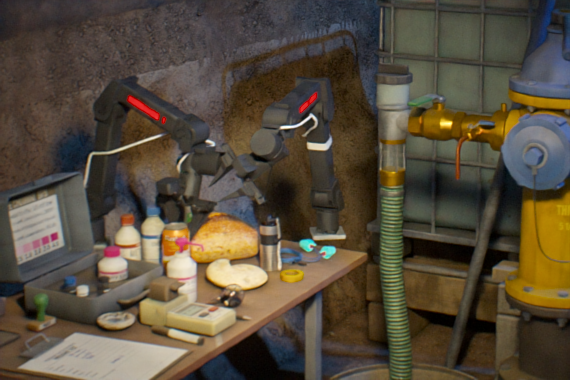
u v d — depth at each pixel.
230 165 3.174
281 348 4.672
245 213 4.895
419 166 4.753
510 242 4.641
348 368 4.621
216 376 4.315
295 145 5.316
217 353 2.789
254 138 3.107
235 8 5.125
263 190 5.034
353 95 5.888
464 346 4.832
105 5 4.322
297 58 5.466
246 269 3.190
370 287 4.876
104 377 2.609
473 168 4.665
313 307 3.271
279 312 3.025
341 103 5.783
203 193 4.742
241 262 3.346
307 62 5.536
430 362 4.682
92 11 4.265
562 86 3.249
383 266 3.627
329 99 3.410
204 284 3.178
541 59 3.309
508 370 3.471
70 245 3.236
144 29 4.550
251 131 5.130
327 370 4.601
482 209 4.670
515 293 3.378
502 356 4.060
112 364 2.674
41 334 2.779
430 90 4.698
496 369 4.074
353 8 5.984
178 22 4.717
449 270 4.732
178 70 4.704
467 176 4.679
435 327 5.018
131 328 2.887
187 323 2.856
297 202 5.194
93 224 3.438
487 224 4.238
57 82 4.122
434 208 4.725
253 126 5.145
